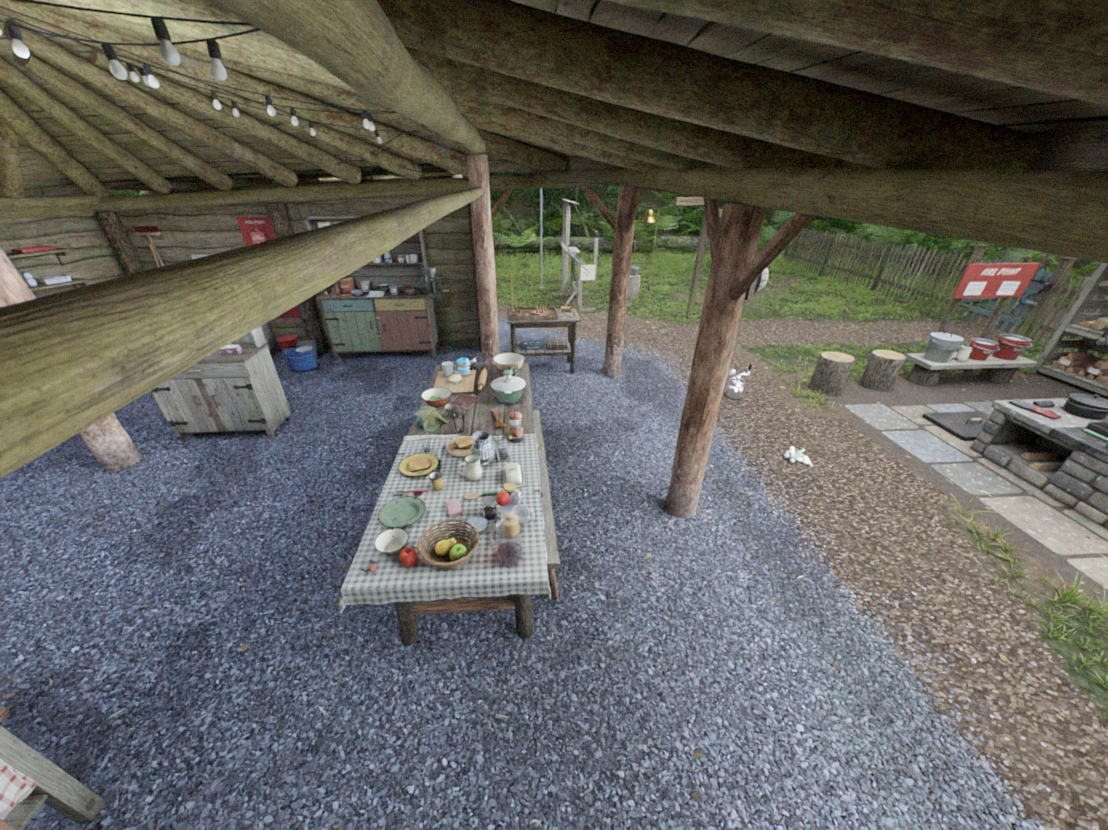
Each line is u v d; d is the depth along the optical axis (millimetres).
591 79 1207
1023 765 1806
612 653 2244
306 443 4045
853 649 2256
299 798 1722
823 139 1250
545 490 2731
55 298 303
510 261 11667
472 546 1864
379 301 5423
